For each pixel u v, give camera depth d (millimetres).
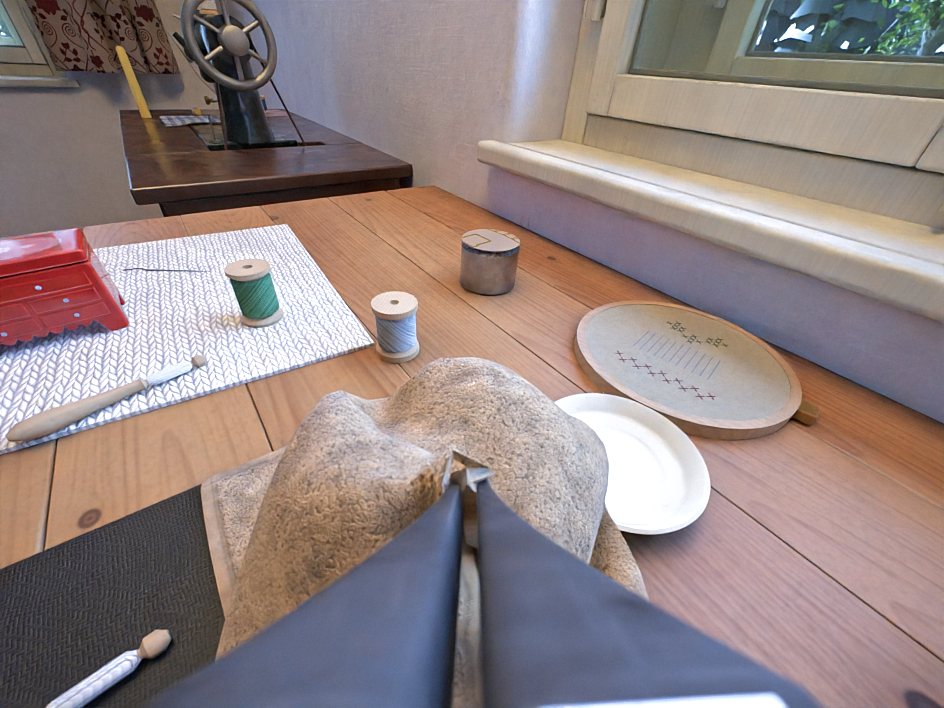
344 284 407
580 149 542
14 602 165
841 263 281
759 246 318
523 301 399
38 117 1547
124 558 181
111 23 1443
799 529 213
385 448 124
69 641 155
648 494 218
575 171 440
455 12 553
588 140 568
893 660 167
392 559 59
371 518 108
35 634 156
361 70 825
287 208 586
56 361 283
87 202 1754
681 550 200
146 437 238
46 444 230
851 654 168
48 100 1539
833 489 236
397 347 302
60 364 281
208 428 246
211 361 293
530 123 561
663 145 487
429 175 744
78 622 160
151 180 593
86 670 148
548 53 519
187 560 182
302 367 298
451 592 60
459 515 93
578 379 305
